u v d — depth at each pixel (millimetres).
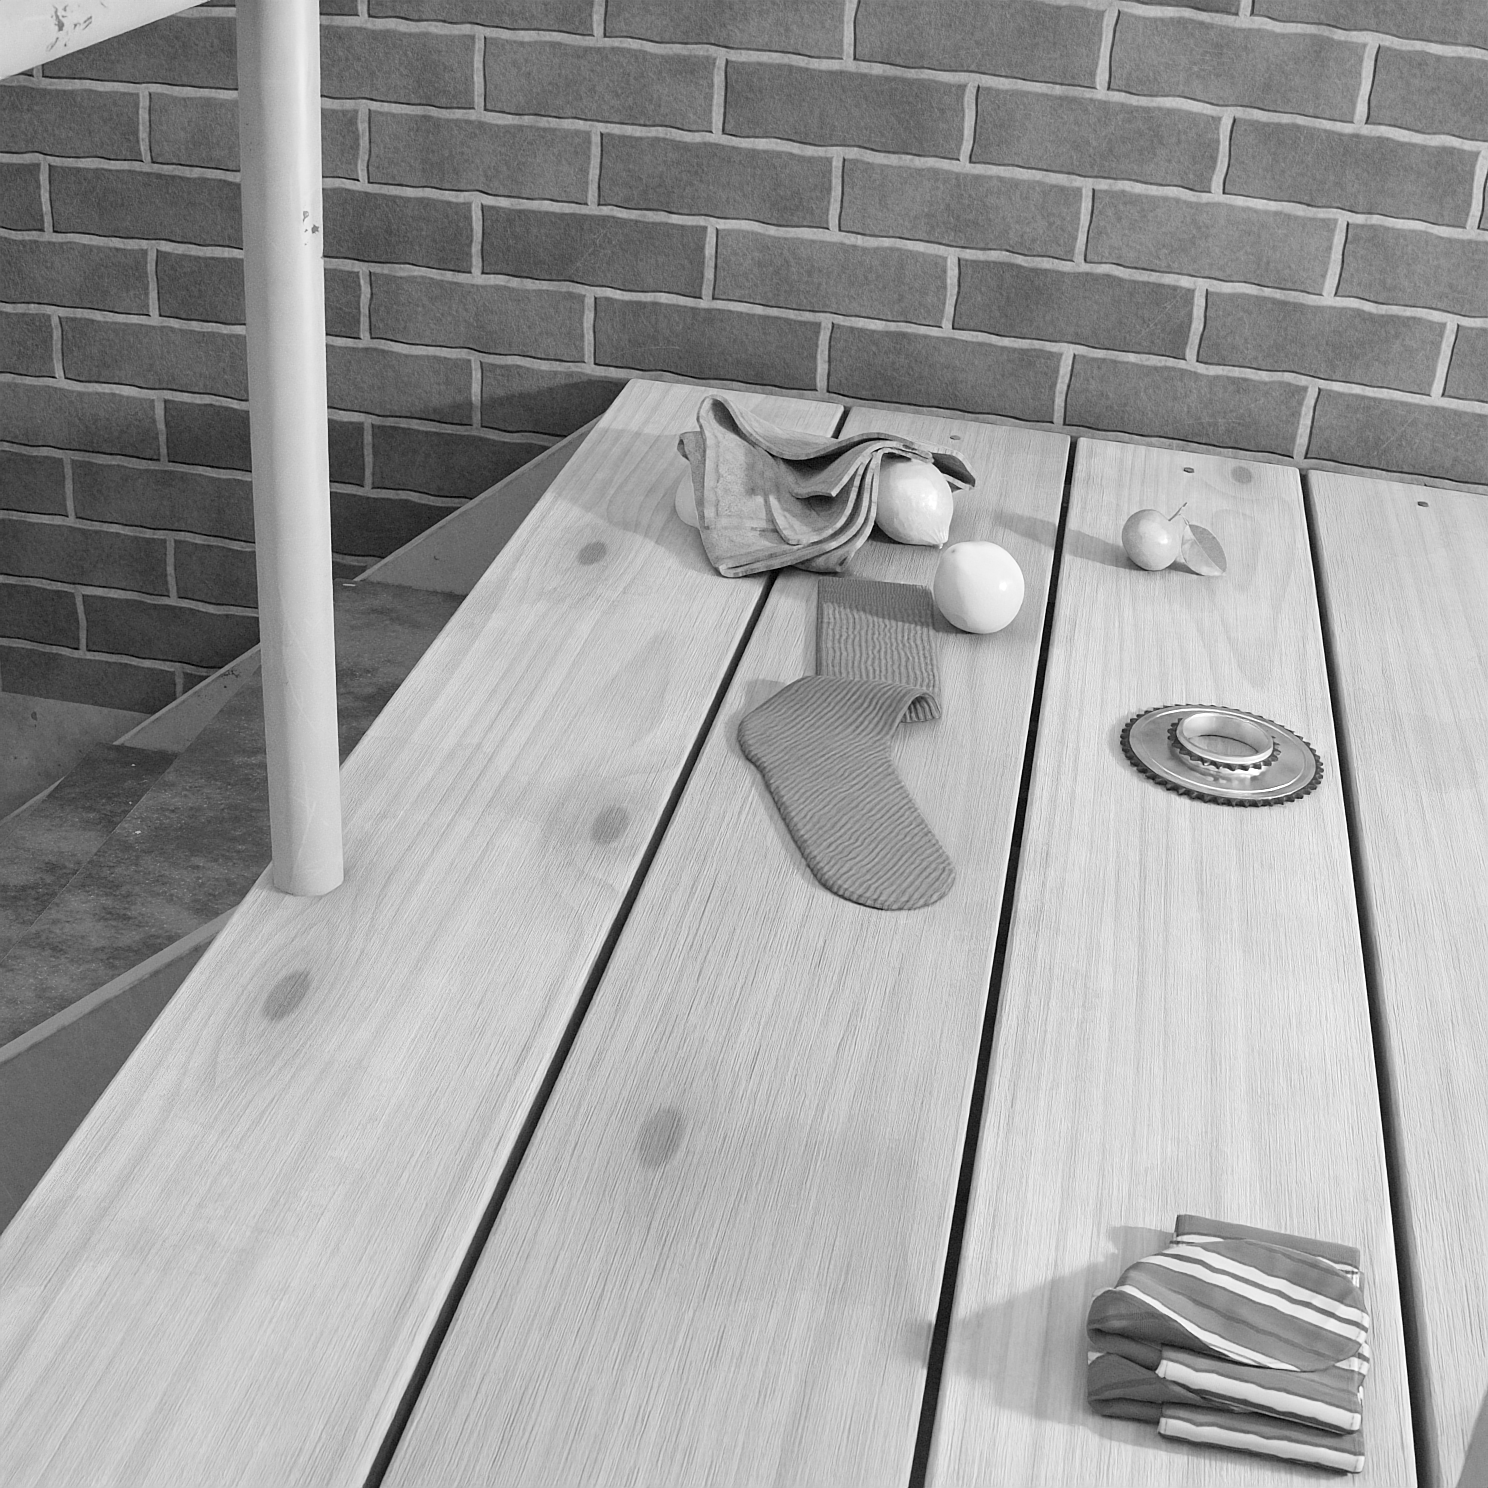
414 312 1865
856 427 1760
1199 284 1721
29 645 2118
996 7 1644
